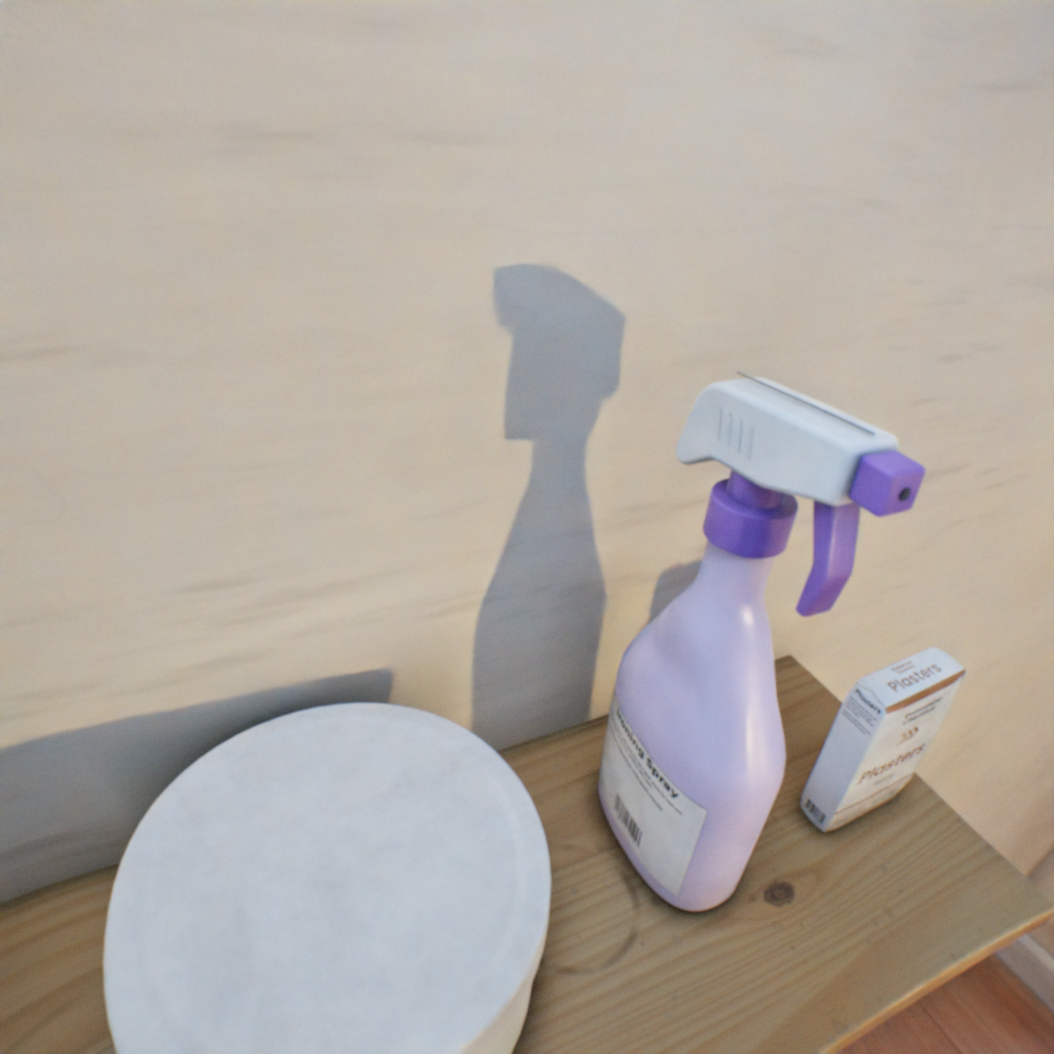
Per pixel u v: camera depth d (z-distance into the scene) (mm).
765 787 292
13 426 223
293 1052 208
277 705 335
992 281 398
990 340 427
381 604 330
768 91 275
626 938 333
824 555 230
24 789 298
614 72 247
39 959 306
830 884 359
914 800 407
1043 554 641
